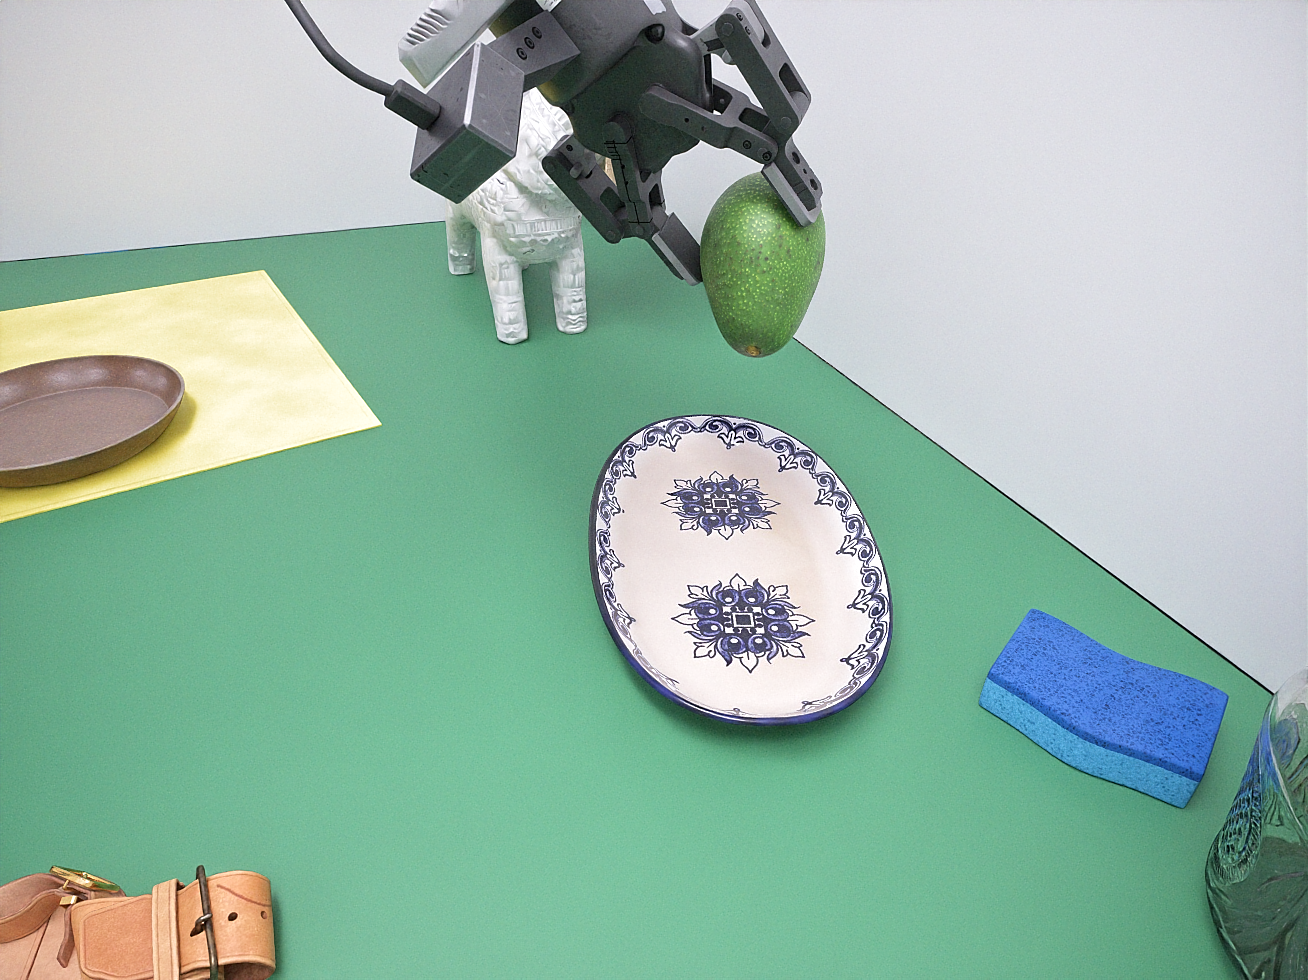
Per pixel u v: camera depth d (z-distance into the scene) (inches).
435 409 27.59
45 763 15.87
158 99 37.04
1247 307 17.00
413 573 20.71
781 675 17.73
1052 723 16.28
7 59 34.39
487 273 31.10
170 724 16.70
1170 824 15.38
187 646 18.47
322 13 37.77
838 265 29.43
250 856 14.42
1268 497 17.37
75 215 38.04
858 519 21.23
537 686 17.76
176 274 37.13
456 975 12.88
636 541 21.40
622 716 17.15
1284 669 17.78
